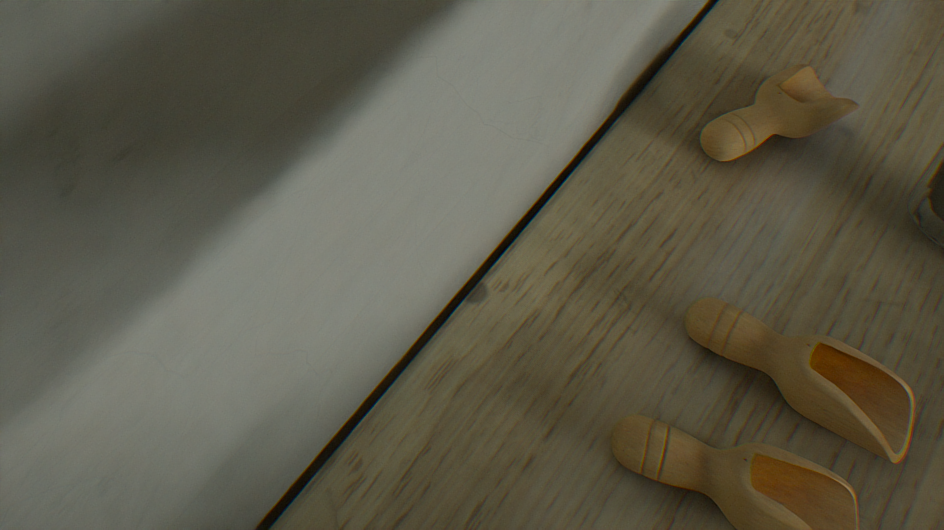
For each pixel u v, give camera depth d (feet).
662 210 1.496
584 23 1.248
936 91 1.670
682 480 1.154
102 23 0.514
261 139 0.715
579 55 1.304
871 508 1.178
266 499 1.154
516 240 1.461
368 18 0.757
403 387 1.294
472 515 1.176
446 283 1.329
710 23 1.798
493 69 1.052
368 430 1.252
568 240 1.458
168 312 0.730
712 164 1.560
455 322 1.362
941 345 1.331
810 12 1.817
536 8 1.067
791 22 1.798
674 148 1.584
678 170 1.552
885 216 1.485
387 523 1.170
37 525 0.729
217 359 0.844
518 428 1.253
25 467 0.674
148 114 0.587
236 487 1.047
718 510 1.178
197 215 0.694
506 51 1.057
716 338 1.285
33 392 0.635
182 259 0.708
